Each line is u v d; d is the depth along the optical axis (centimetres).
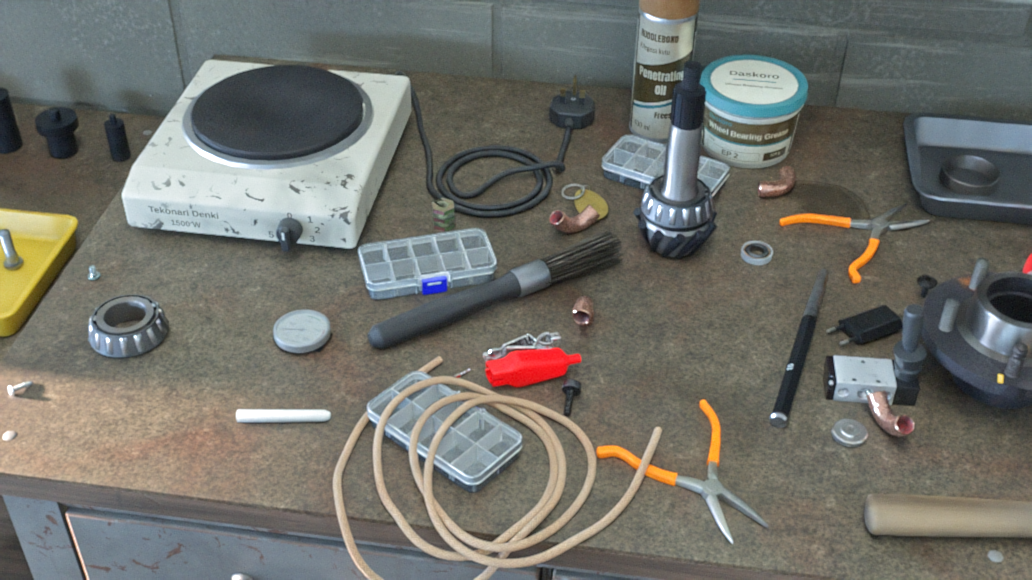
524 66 152.2
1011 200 128.2
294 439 106.5
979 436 107.4
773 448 106.2
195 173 126.2
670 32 133.7
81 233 145.1
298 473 103.6
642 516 100.3
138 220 127.0
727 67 139.5
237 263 124.9
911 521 97.4
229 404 109.7
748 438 107.0
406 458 104.9
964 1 138.6
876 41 143.1
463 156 139.5
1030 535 97.4
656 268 124.8
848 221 129.8
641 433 107.4
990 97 145.3
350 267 124.6
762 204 133.4
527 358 110.2
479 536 99.3
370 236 128.5
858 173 138.0
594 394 111.0
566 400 109.3
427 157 138.6
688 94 115.6
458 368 113.4
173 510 104.0
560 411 109.3
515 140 142.6
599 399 110.5
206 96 135.2
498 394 109.8
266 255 125.9
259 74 138.9
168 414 108.7
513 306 120.2
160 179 126.0
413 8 149.5
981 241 128.7
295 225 123.1
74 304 119.9
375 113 135.1
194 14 154.6
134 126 162.8
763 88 136.1
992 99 145.5
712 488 101.5
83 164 156.0
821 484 103.1
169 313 119.0
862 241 128.5
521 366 109.7
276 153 127.0
